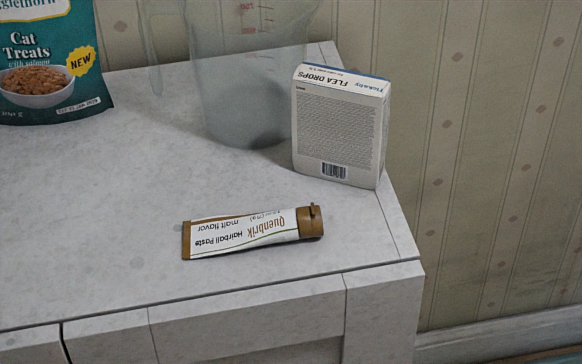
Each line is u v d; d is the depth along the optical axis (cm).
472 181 121.5
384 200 79.2
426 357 150.8
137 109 88.9
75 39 81.2
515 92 110.6
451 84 107.3
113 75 92.9
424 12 98.4
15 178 82.3
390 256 74.6
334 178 80.6
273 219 74.5
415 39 101.0
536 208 128.9
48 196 80.5
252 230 74.8
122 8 90.0
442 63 104.5
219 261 74.6
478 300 143.7
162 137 85.9
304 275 73.4
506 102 111.6
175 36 93.8
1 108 85.5
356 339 78.4
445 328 147.6
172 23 92.6
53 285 73.2
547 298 147.6
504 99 111.1
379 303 75.0
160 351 73.5
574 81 111.4
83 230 77.5
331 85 73.1
